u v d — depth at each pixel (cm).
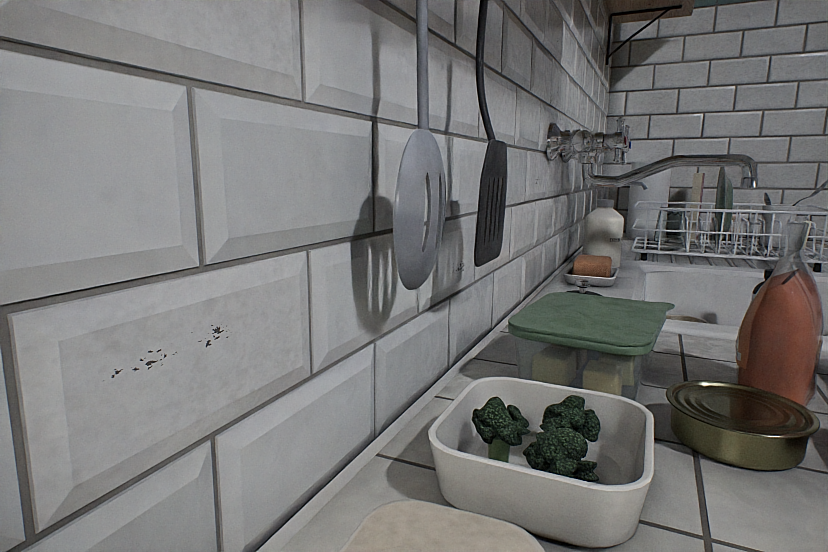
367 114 33.8
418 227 30.7
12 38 15.4
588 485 26.4
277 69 25.2
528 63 70.2
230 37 22.4
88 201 17.4
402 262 31.0
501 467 28.1
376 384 38.1
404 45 37.2
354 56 31.4
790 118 156.9
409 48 37.9
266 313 26.1
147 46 19.1
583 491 26.5
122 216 18.6
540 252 88.6
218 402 23.6
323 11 28.3
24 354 16.3
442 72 43.8
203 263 22.6
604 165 179.3
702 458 37.1
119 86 18.3
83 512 18.6
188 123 21.1
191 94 21.3
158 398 20.7
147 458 20.6
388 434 39.3
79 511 18.5
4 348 15.9
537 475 27.4
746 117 161.1
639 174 89.7
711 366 54.9
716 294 108.0
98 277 18.2
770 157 160.3
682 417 38.5
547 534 28.2
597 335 43.1
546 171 87.6
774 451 35.0
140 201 19.2
